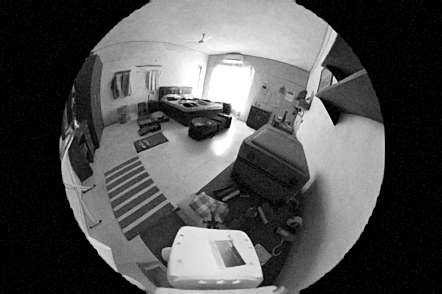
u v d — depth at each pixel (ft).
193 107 8.075
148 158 4.509
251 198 1.497
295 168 1.130
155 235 0.699
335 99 0.816
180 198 3.378
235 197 1.470
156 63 6.960
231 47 7.560
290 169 1.113
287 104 9.114
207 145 6.758
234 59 9.589
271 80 9.024
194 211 1.082
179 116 8.400
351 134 0.646
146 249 1.308
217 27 3.735
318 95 1.302
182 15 1.752
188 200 1.208
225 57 9.981
